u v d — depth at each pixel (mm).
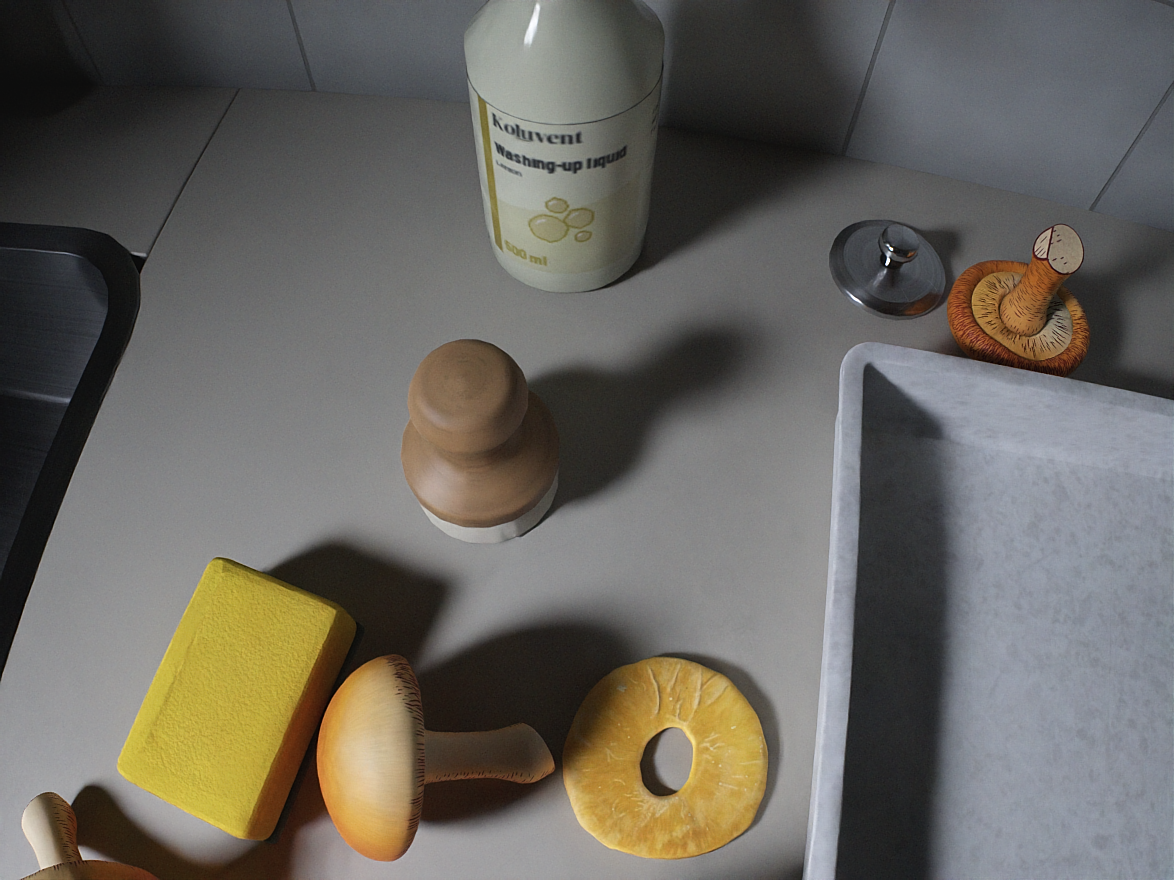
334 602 298
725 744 306
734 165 437
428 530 343
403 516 345
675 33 391
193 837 284
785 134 439
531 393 336
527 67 283
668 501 354
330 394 367
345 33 411
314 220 409
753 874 291
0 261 407
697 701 311
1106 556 348
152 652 313
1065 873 289
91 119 440
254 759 267
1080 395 334
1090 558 347
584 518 348
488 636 325
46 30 413
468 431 279
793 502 356
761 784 301
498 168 329
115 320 377
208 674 278
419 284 394
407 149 432
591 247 363
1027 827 297
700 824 293
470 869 287
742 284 403
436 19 399
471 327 385
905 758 308
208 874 278
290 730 274
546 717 313
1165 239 439
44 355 492
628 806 295
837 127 428
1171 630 334
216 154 428
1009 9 344
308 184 420
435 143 435
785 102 420
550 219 343
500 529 335
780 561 345
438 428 279
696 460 362
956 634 330
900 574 340
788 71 401
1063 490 361
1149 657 328
